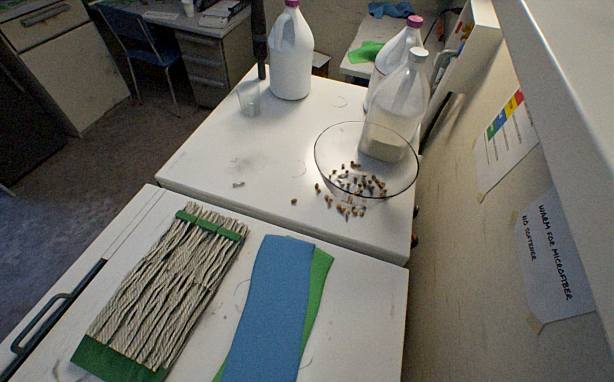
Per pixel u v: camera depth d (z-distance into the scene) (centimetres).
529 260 43.6
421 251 93.6
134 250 59.2
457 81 92.7
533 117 11.1
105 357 45.3
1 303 139.0
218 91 222.0
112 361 45.0
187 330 48.1
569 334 33.7
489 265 53.7
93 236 164.6
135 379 43.8
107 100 223.4
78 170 195.2
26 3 156.1
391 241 64.3
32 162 184.9
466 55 86.0
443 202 87.1
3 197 177.7
